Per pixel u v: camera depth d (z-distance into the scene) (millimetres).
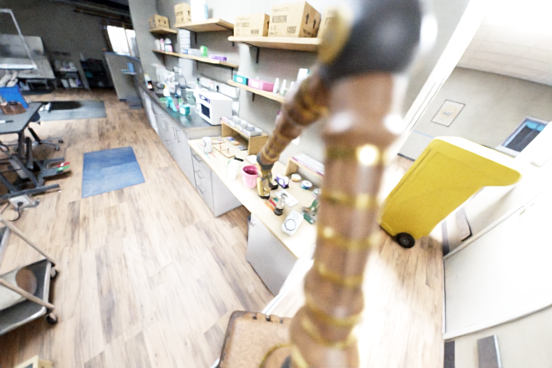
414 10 130
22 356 697
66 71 4631
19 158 1309
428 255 1829
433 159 1522
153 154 2524
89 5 4235
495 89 3303
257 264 1194
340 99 183
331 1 801
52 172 1665
